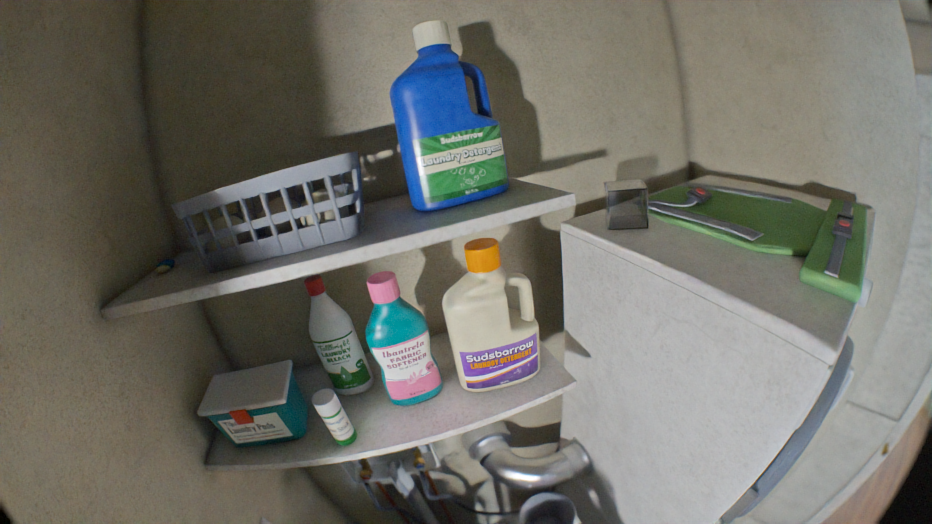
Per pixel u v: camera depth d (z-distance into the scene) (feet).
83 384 0.639
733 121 2.135
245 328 2.093
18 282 0.413
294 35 1.761
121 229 1.235
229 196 1.134
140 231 1.422
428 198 1.513
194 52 1.583
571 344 2.278
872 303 0.778
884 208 0.685
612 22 2.276
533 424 3.091
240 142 1.829
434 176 1.484
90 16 0.797
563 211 2.530
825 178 1.274
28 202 0.525
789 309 0.659
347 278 2.214
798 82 1.315
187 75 1.608
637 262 1.422
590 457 2.151
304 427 1.573
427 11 1.935
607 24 2.269
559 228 2.555
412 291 2.357
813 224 0.967
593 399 2.038
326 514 2.388
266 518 1.474
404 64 1.989
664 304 1.262
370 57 1.924
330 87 1.907
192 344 1.689
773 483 0.608
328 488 2.664
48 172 0.664
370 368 2.182
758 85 1.735
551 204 1.360
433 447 2.652
